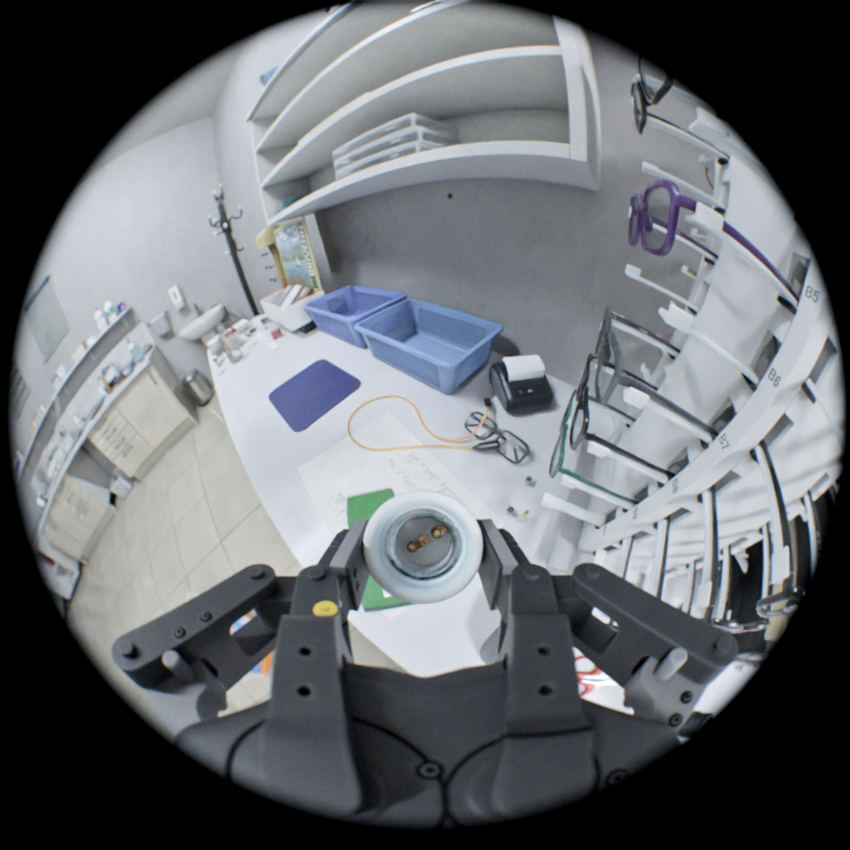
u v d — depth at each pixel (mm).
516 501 325
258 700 330
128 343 929
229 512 1094
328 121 182
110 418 753
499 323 531
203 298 1537
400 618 223
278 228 613
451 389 469
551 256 347
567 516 279
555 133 157
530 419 431
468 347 579
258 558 924
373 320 558
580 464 332
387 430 432
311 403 489
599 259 288
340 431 436
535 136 181
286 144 342
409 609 231
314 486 357
